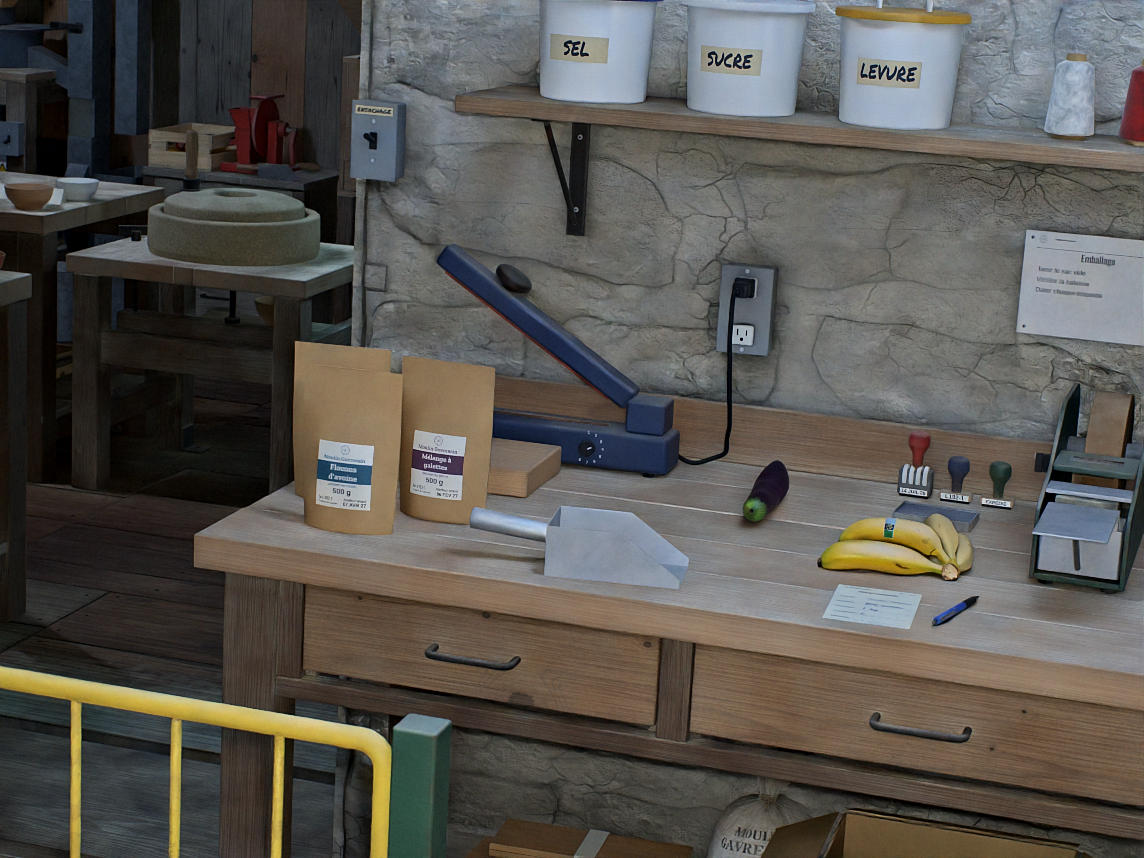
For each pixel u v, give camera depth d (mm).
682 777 3668
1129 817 2716
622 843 3477
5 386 5172
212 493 6490
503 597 2861
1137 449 3167
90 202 6571
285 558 2941
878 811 3349
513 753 3753
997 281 3355
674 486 3348
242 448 7005
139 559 5837
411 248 3626
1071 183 3295
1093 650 2714
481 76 3526
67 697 1765
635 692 2871
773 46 3192
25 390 5241
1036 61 3279
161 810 4301
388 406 2987
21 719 4728
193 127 8573
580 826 3742
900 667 2726
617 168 3495
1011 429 3396
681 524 3153
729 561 2991
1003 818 3518
